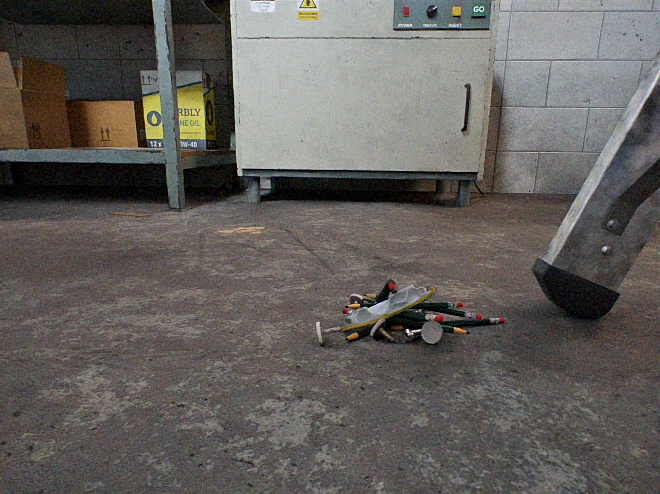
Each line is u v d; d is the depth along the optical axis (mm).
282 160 1464
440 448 293
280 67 1390
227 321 500
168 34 1213
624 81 1867
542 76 1880
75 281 638
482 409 337
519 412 334
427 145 1425
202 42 1924
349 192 1954
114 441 295
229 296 583
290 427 312
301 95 1408
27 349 425
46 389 357
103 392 353
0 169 2122
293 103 1415
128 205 1442
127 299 566
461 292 611
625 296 604
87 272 683
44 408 331
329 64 1379
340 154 1448
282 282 646
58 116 1604
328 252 834
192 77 1721
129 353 420
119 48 1952
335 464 276
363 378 380
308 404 341
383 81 1383
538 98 1903
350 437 302
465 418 325
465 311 540
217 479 263
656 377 388
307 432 307
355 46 1362
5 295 575
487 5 1319
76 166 2097
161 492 252
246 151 1463
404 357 419
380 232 1038
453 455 286
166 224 1106
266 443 295
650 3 1788
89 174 2103
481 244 922
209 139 1834
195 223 1125
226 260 766
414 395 355
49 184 2130
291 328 483
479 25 1334
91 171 2099
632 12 1800
